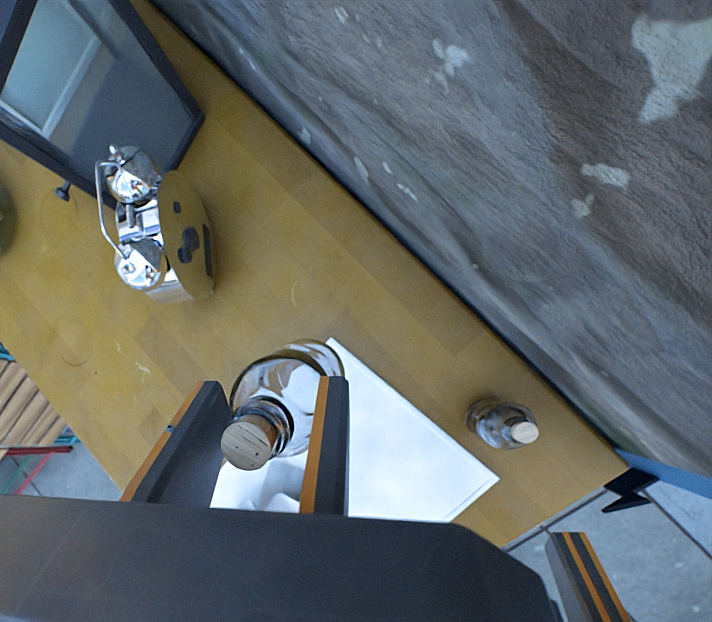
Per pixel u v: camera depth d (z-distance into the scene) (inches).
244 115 15.26
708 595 39.59
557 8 4.20
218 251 16.37
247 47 12.02
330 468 3.15
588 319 8.44
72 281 19.07
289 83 11.57
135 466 19.30
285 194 15.15
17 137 11.05
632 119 4.46
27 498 2.91
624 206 5.46
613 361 8.96
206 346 17.14
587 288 7.62
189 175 16.35
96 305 18.79
